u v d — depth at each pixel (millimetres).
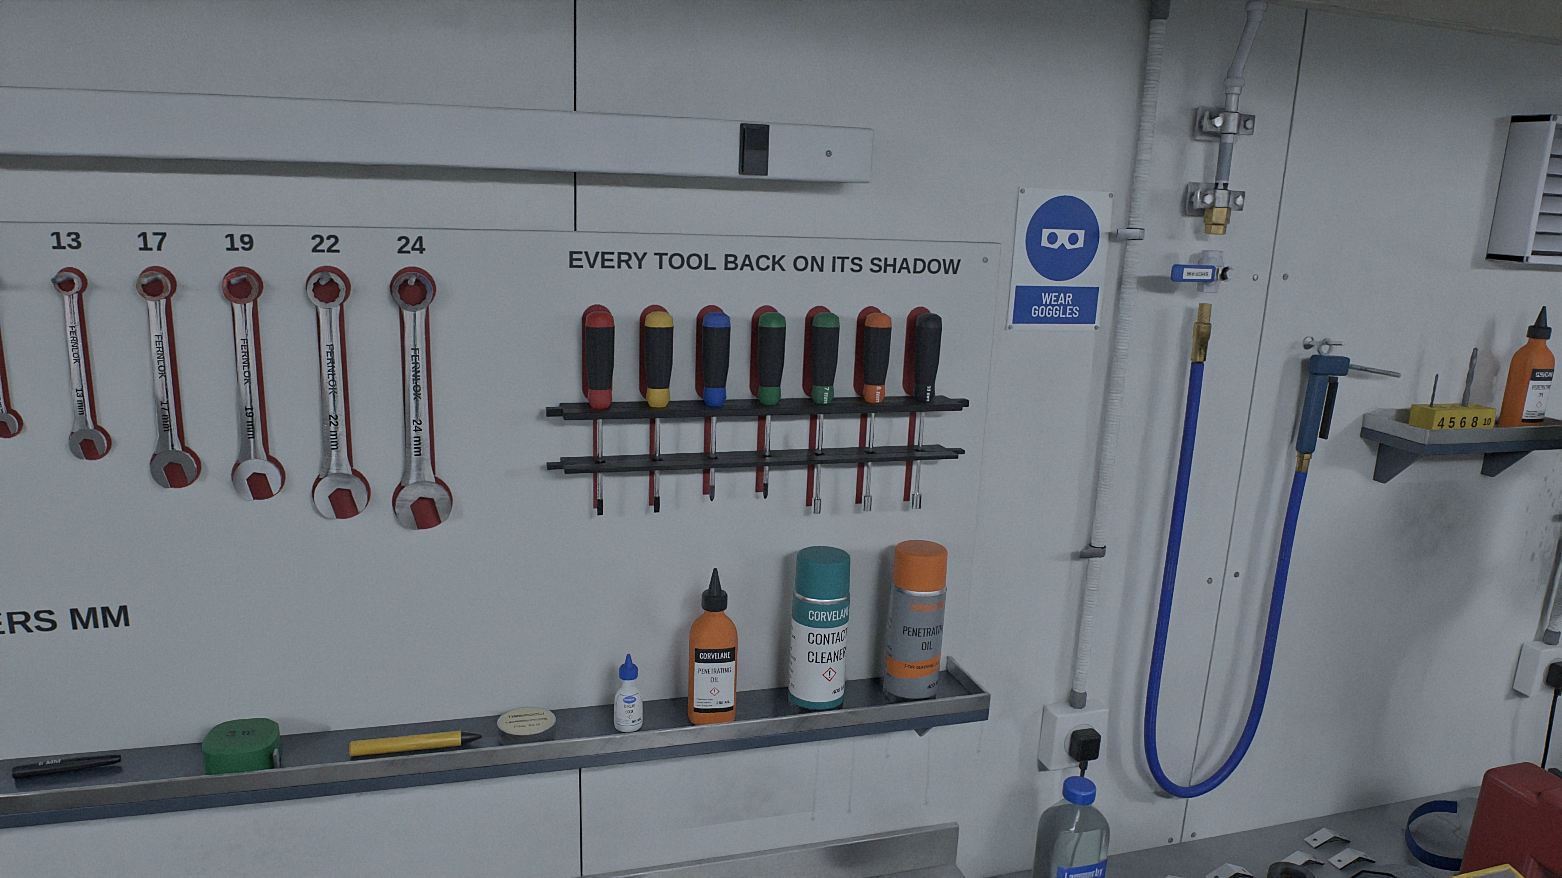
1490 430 1406
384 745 1096
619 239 1102
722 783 1325
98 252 966
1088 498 1377
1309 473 1476
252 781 1019
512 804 1250
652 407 1121
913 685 1240
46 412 986
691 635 1172
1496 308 1503
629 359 1137
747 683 1278
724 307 1153
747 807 1345
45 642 1037
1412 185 1404
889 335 1176
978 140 1208
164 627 1067
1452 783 1741
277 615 1097
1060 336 1304
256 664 1103
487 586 1155
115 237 967
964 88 1188
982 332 1251
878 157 1179
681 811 1319
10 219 954
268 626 1097
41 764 1022
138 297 985
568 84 1067
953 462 1284
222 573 1070
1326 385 1392
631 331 1130
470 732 1129
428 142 972
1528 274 1506
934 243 1205
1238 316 1374
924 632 1224
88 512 1019
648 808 1304
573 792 1270
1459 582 1622
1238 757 1513
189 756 1076
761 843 1365
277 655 1107
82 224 956
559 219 1098
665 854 1328
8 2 912
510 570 1158
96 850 1122
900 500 1276
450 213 1066
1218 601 1486
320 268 1026
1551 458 1615
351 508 1092
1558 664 1672
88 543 1026
